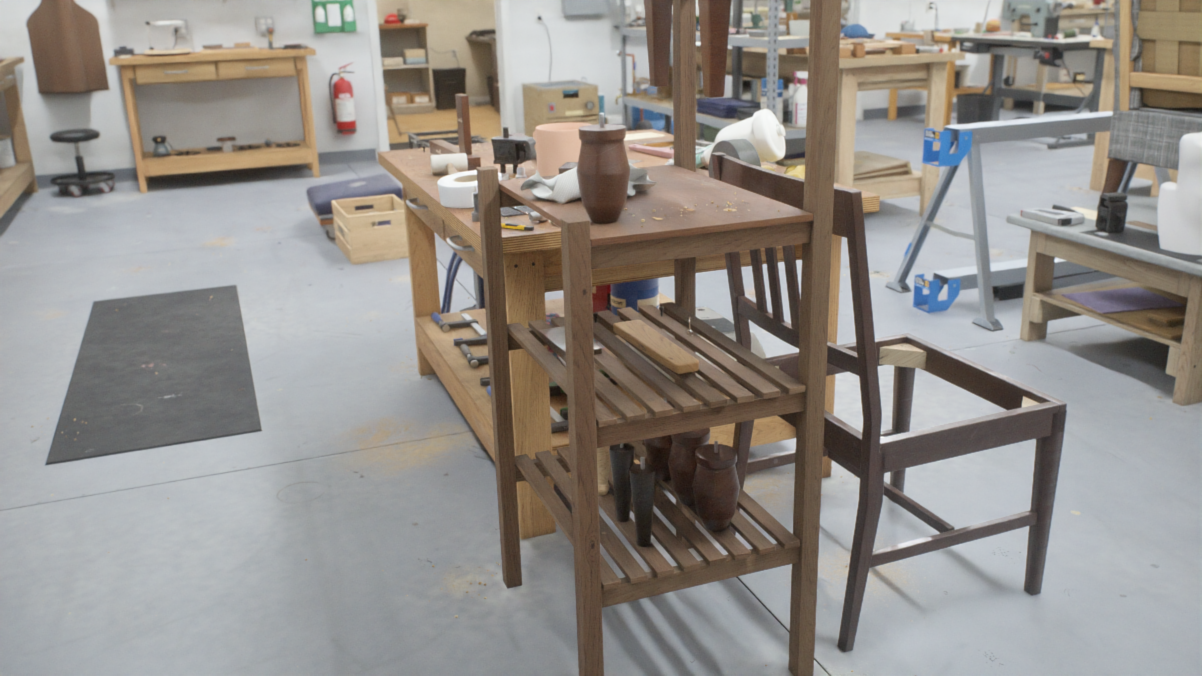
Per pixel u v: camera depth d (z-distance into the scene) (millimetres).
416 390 3523
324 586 2386
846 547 2479
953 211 5866
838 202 1845
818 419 1858
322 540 2585
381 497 2793
